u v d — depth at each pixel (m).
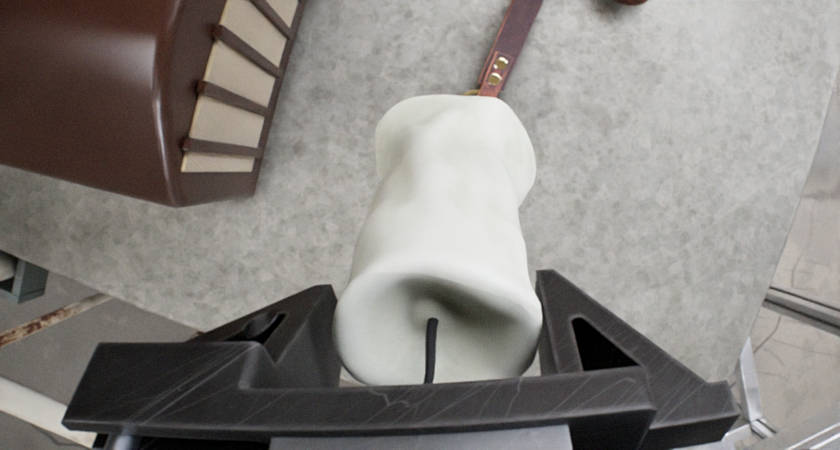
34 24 0.167
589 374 0.070
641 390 0.067
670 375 0.096
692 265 0.370
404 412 0.068
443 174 0.140
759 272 0.375
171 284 0.345
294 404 0.070
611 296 0.368
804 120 0.367
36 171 0.218
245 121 0.277
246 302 0.350
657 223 0.365
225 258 0.347
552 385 0.070
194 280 0.346
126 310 1.126
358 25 0.339
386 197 0.141
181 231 0.343
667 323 0.373
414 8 0.341
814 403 1.277
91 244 0.339
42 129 0.197
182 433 0.069
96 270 0.340
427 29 0.343
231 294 0.349
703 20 0.355
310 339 0.104
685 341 0.375
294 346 0.094
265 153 0.343
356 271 0.117
